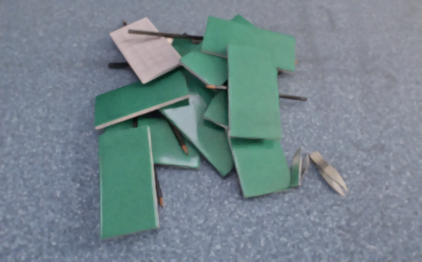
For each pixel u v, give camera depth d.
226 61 0.484
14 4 0.623
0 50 0.568
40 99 0.520
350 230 0.421
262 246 0.413
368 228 0.422
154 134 0.473
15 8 0.617
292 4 0.619
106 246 0.413
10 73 0.544
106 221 0.400
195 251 0.410
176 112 0.471
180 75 0.494
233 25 0.510
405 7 0.614
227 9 0.613
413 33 0.582
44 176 0.458
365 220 0.427
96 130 0.493
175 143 0.468
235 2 0.622
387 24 0.593
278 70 0.493
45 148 0.479
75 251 0.411
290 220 0.428
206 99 0.483
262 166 0.438
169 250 0.411
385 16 0.603
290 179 0.436
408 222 0.426
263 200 0.440
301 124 0.496
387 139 0.483
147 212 0.400
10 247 0.413
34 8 0.617
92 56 0.561
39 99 0.520
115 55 0.562
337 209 0.434
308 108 0.509
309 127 0.493
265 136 0.436
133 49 0.528
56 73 0.544
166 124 0.482
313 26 0.592
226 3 0.621
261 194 0.420
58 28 0.592
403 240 0.415
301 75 0.539
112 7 0.617
